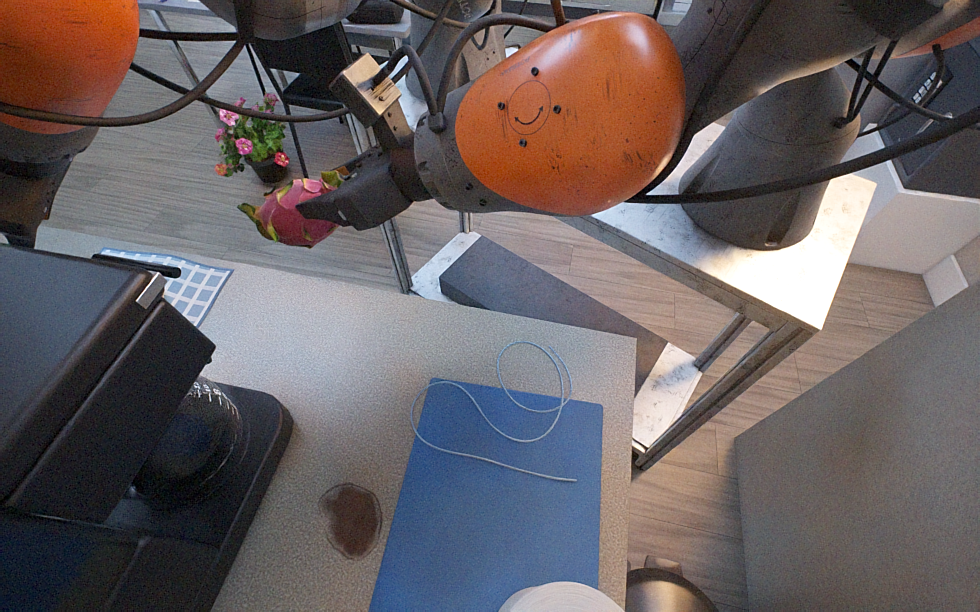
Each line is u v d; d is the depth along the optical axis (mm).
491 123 296
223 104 432
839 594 920
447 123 325
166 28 1880
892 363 893
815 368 1652
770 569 1168
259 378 647
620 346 677
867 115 1883
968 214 1630
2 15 249
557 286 1558
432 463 576
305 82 1897
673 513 1371
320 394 633
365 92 349
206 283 743
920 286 1868
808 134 612
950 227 1690
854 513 920
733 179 707
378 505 549
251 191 2197
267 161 2110
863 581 866
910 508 794
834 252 745
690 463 1456
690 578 1274
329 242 2006
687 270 746
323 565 513
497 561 514
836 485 986
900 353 878
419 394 630
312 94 1845
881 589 822
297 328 695
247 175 2265
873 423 914
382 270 1914
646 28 251
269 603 493
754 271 722
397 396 631
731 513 1371
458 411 616
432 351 672
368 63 358
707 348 1413
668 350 1527
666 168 315
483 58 948
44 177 401
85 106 331
